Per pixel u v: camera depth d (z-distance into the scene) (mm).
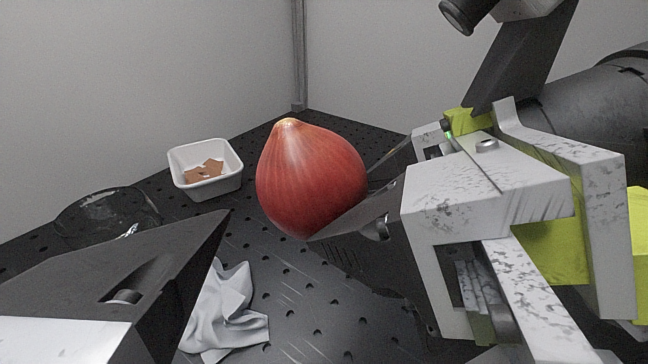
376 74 788
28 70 366
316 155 110
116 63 452
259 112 828
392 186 86
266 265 400
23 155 393
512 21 83
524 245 54
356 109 901
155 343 56
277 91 869
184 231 82
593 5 481
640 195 61
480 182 52
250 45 697
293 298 357
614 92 72
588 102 75
